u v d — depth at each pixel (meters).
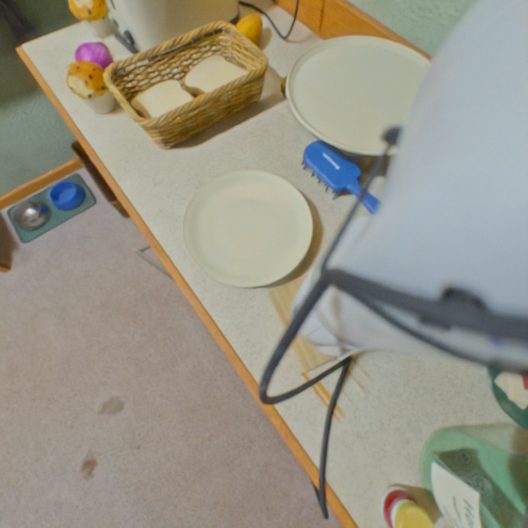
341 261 0.093
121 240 1.362
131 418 1.077
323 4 0.515
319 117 0.377
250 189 0.398
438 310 0.051
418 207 0.051
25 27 0.926
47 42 0.548
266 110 0.487
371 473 0.291
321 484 0.281
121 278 1.289
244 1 0.610
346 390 0.320
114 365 1.148
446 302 0.051
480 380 0.327
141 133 0.463
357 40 0.436
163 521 0.961
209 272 0.340
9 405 1.087
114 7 0.470
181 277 0.369
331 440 0.302
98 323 1.211
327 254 0.090
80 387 1.115
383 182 0.432
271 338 0.341
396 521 0.249
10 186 1.368
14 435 1.050
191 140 0.458
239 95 0.440
